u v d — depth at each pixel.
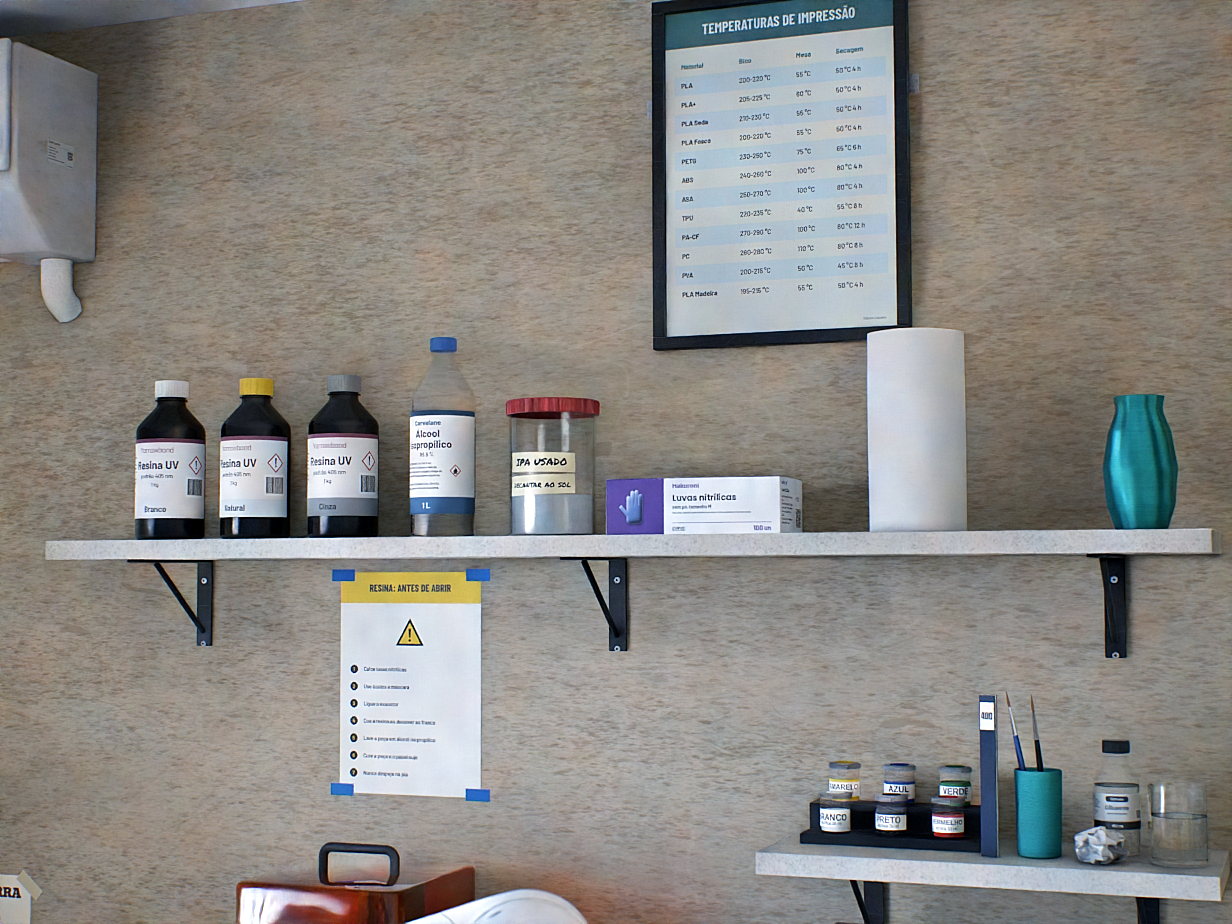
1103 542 1.982
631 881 2.360
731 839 2.316
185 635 2.617
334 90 2.583
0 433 2.752
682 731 2.347
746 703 2.320
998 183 2.245
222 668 2.593
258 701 2.569
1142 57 2.193
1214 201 2.154
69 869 2.664
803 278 2.317
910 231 2.274
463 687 2.458
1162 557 2.152
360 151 2.562
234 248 2.626
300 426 2.571
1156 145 2.181
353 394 2.426
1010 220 2.237
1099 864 2.004
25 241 2.605
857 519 2.283
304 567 2.556
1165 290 2.168
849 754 2.269
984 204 2.250
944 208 2.267
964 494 2.107
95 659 2.669
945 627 2.237
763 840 2.302
